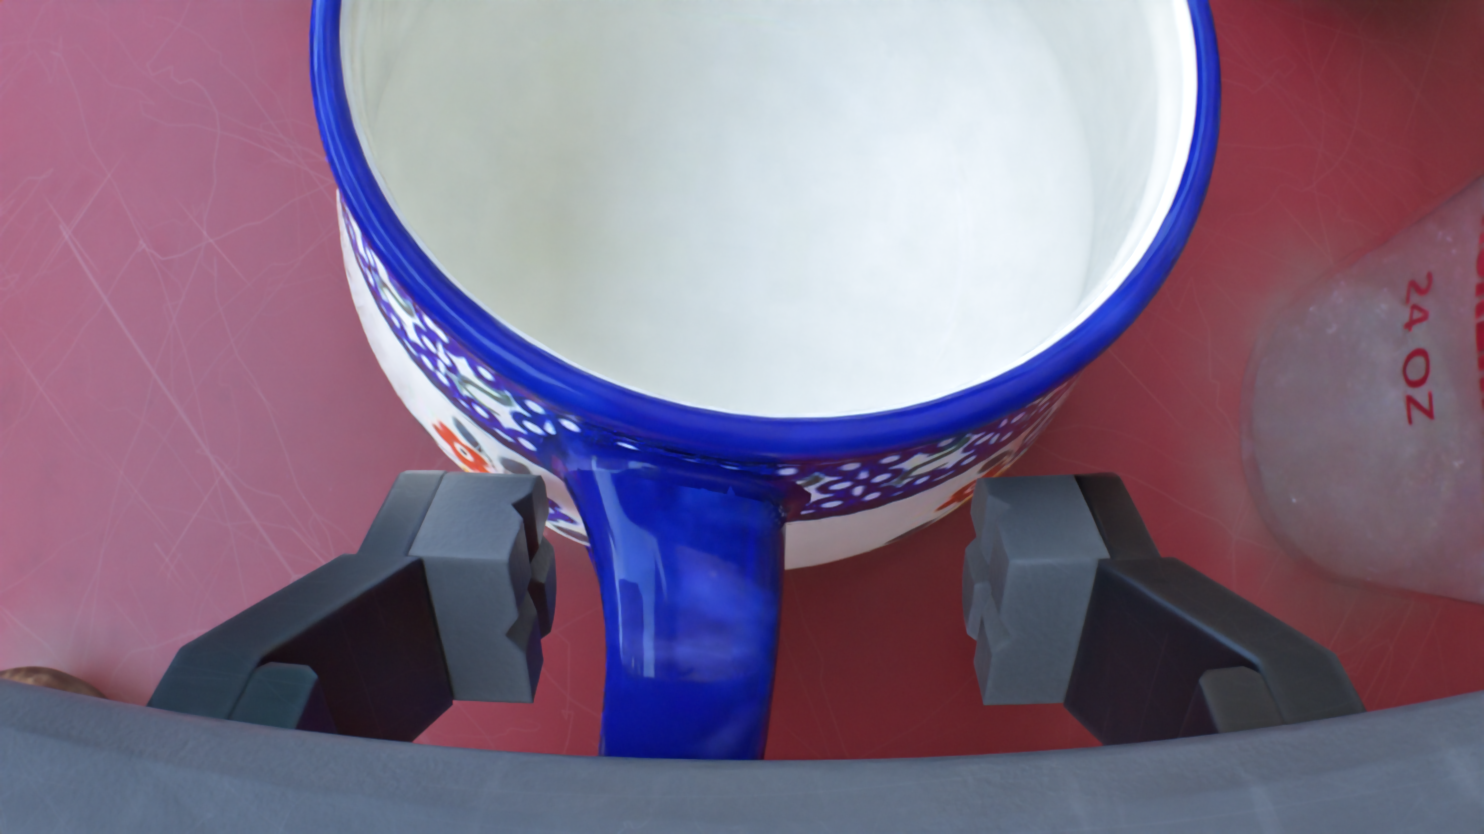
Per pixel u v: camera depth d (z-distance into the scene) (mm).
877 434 81
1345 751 55
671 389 166
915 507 115
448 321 80
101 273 167
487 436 107
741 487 92
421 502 99
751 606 87
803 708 169
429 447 169
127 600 160
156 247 168
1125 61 110
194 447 165
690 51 171
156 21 174
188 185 170
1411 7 200
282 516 165
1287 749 56
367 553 91
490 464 116
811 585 171
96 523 161
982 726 171
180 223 169
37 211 167
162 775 54
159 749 56
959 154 166
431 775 57
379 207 80
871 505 107
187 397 166
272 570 164
